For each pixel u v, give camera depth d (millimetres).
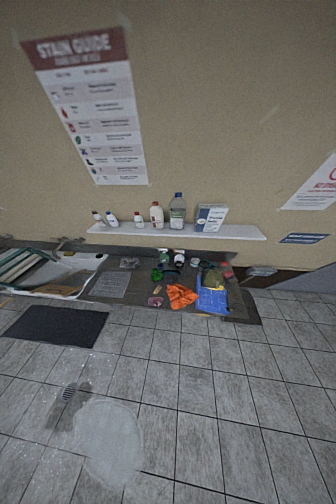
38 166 584
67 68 338
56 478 782
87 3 264
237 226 746
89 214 831
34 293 978
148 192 641
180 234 696
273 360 1178
